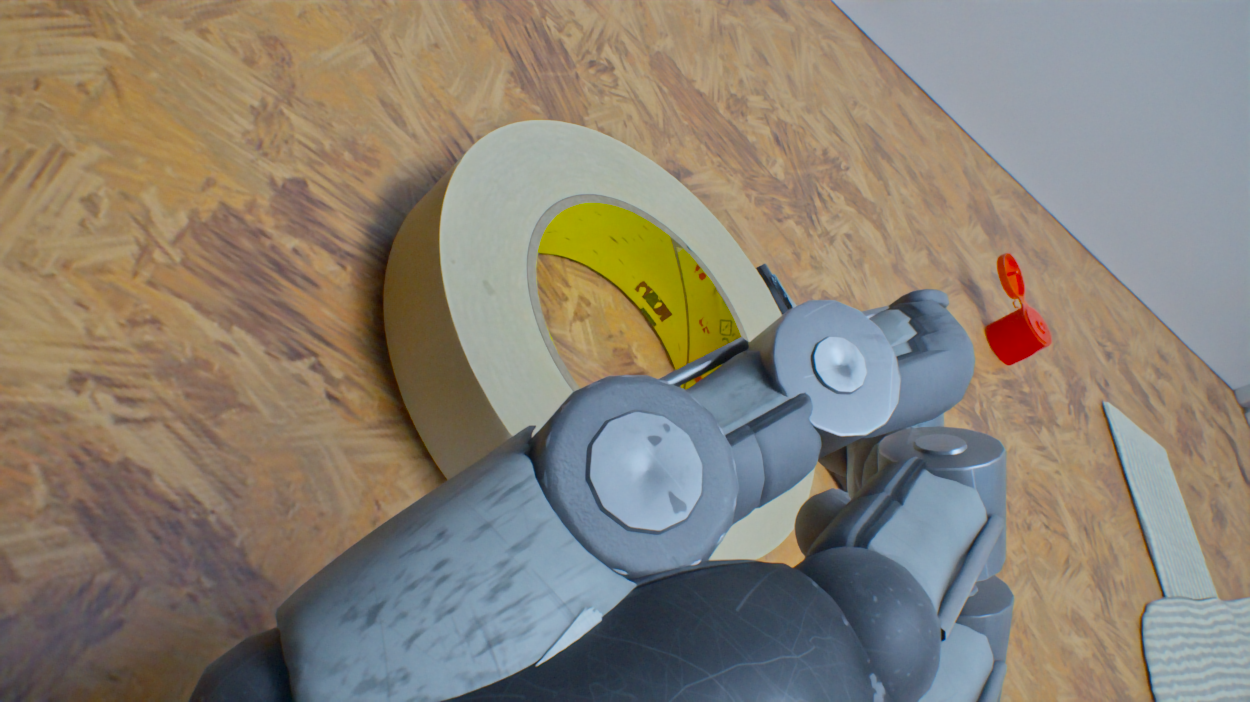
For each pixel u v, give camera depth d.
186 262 0.198
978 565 0.116
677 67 0.394
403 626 0.083
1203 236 0.693
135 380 0.179
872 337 0.120
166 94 0.214
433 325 0.206
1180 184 0.659
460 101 0.285
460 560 0.087
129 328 0.183
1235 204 0.669
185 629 0.165
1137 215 0.682
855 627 0.097
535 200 0.240
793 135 0.442
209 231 0.205
